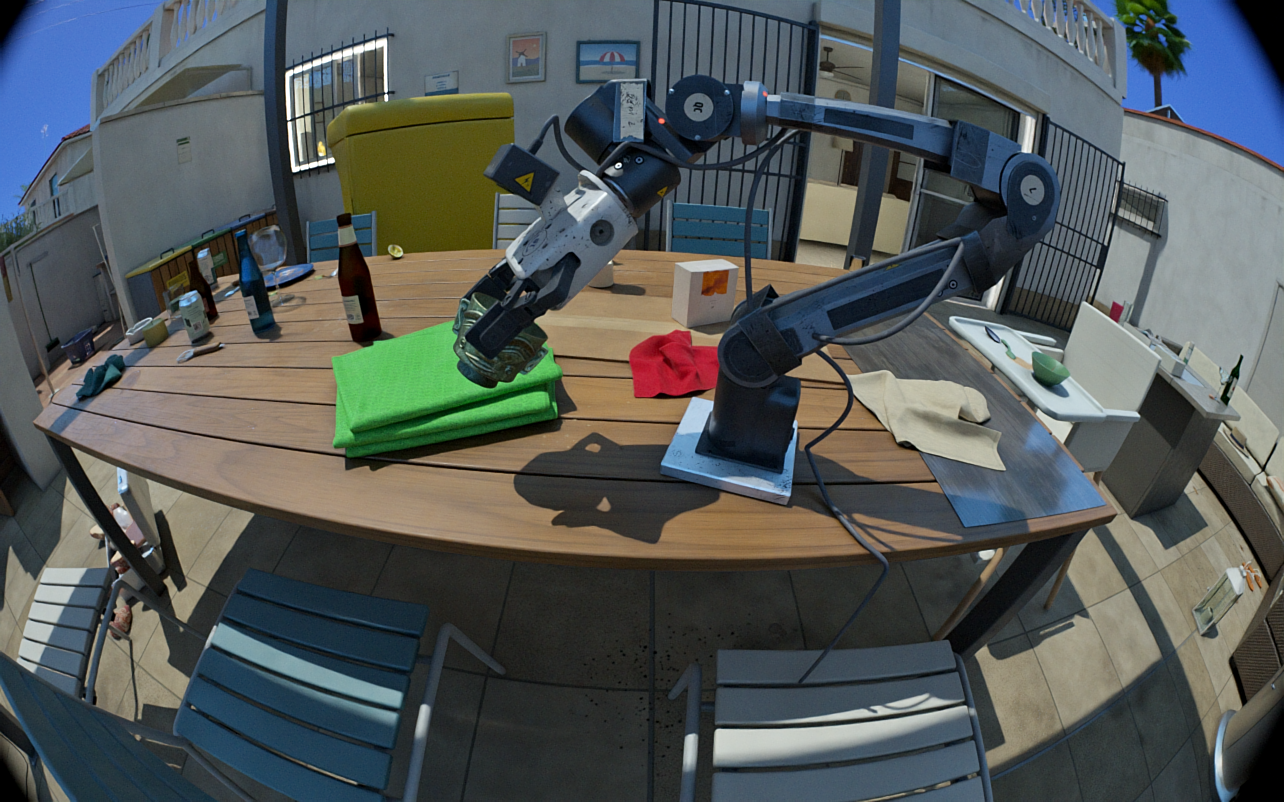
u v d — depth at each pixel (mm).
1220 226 1388
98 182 1124
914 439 507
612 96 323
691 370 605
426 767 687
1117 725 490
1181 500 1180
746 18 2406
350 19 2274
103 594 412
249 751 328
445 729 775
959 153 231
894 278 315
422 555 1194
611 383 603
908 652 540
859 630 1015
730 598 1129
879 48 1420
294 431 482
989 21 1987
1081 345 831
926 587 1107
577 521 400
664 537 388
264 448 449
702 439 476
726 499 429
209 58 2120
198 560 990
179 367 622
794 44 2486
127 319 1709
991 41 2098
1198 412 816
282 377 595
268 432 476
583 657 975
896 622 1021
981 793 312
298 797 303
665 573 1200
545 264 328
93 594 387
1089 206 2712
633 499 427
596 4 2395
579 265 340
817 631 1026
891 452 492
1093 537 1147
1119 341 680
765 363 381
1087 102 2088
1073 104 2166
